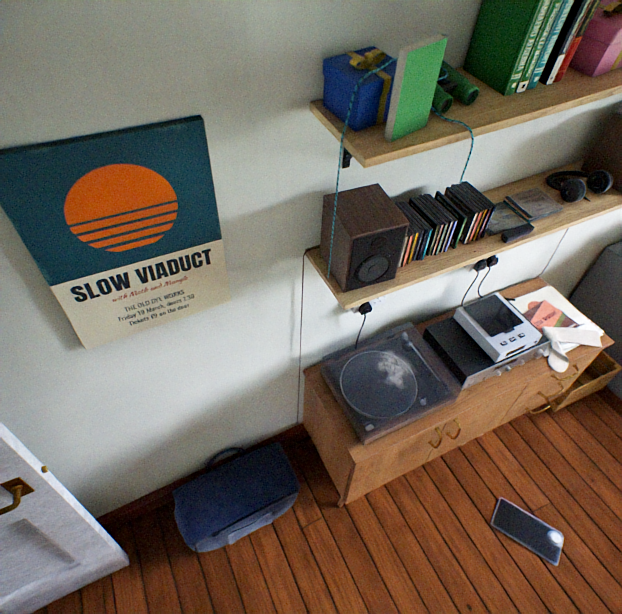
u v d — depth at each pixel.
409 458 2.082
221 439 2.148
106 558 1.977
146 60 0.926
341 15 1.038
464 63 1.258
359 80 0.981
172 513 2.275
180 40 0.929
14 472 1.312
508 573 2.177
